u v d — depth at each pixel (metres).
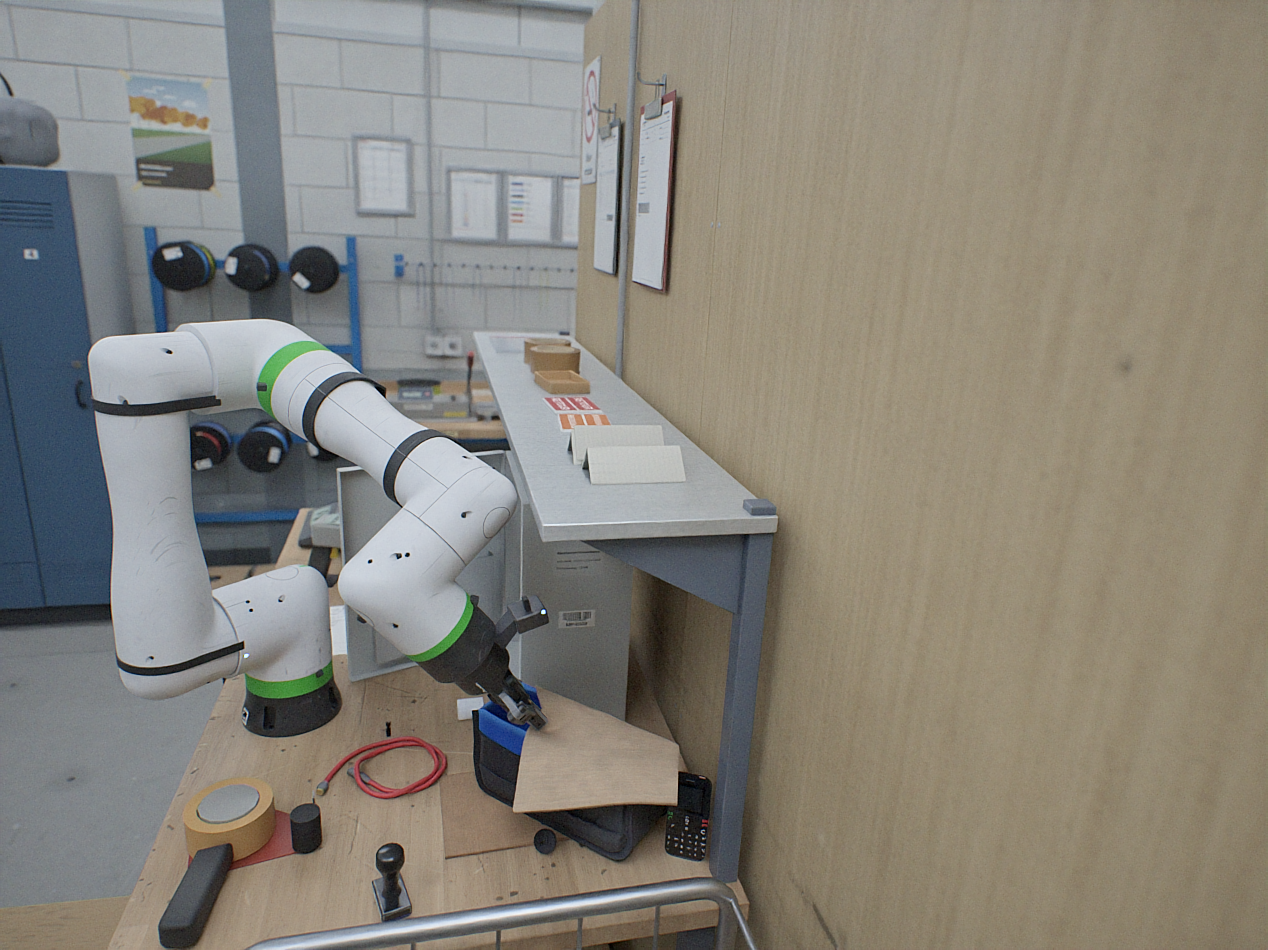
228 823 1.049
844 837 0.831
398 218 3.683
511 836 1.118
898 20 0.706
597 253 1.928
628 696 1.471
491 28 3.546
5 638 3.280
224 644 1.187
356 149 3.553
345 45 3.440
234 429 3.788
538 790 1.047
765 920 1.040
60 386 3.107
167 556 1.096
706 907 1.024
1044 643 0.551
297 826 1.059
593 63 1.981
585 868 1.075
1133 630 0.481
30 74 3.227
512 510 0.999
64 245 2.976
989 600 0.605
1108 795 0.501
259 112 3.435
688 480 1.027
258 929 0.961
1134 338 0.476
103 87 3.292
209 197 3.490
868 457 0.769
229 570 3.684
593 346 2.075
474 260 3.811
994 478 0.597
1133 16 0.473
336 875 1.044
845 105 0.799
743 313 1.070
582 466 1.048
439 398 3.396
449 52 3.536
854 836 0.811
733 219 1.099
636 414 1.370
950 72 0.638
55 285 3.006
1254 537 0.409
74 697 2.918
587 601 1.315
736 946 1.146
